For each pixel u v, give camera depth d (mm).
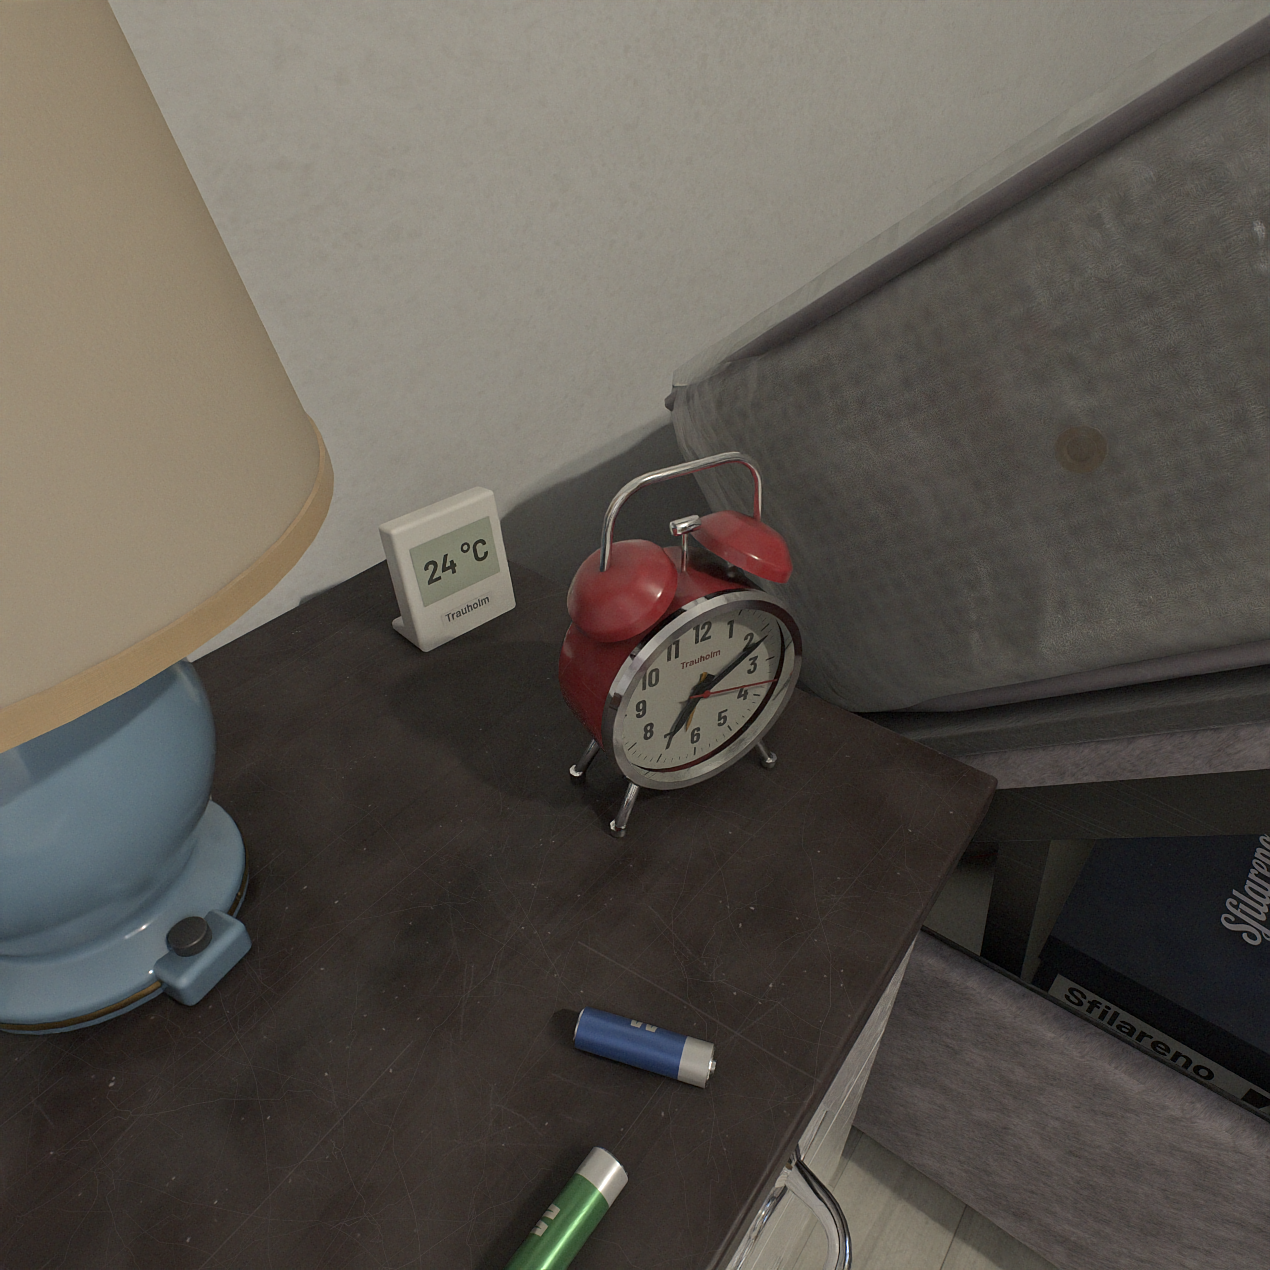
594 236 660
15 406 169
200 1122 294
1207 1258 550
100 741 269
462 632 516
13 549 173
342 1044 316
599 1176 269
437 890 370
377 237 512
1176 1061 712
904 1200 742
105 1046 315
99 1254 264
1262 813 427
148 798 284
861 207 998
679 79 671
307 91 448
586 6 572
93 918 295
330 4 441
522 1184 280
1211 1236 539
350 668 490
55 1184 279
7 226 165
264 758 433
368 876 376
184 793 301
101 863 278
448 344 585
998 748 463
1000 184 348
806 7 768
